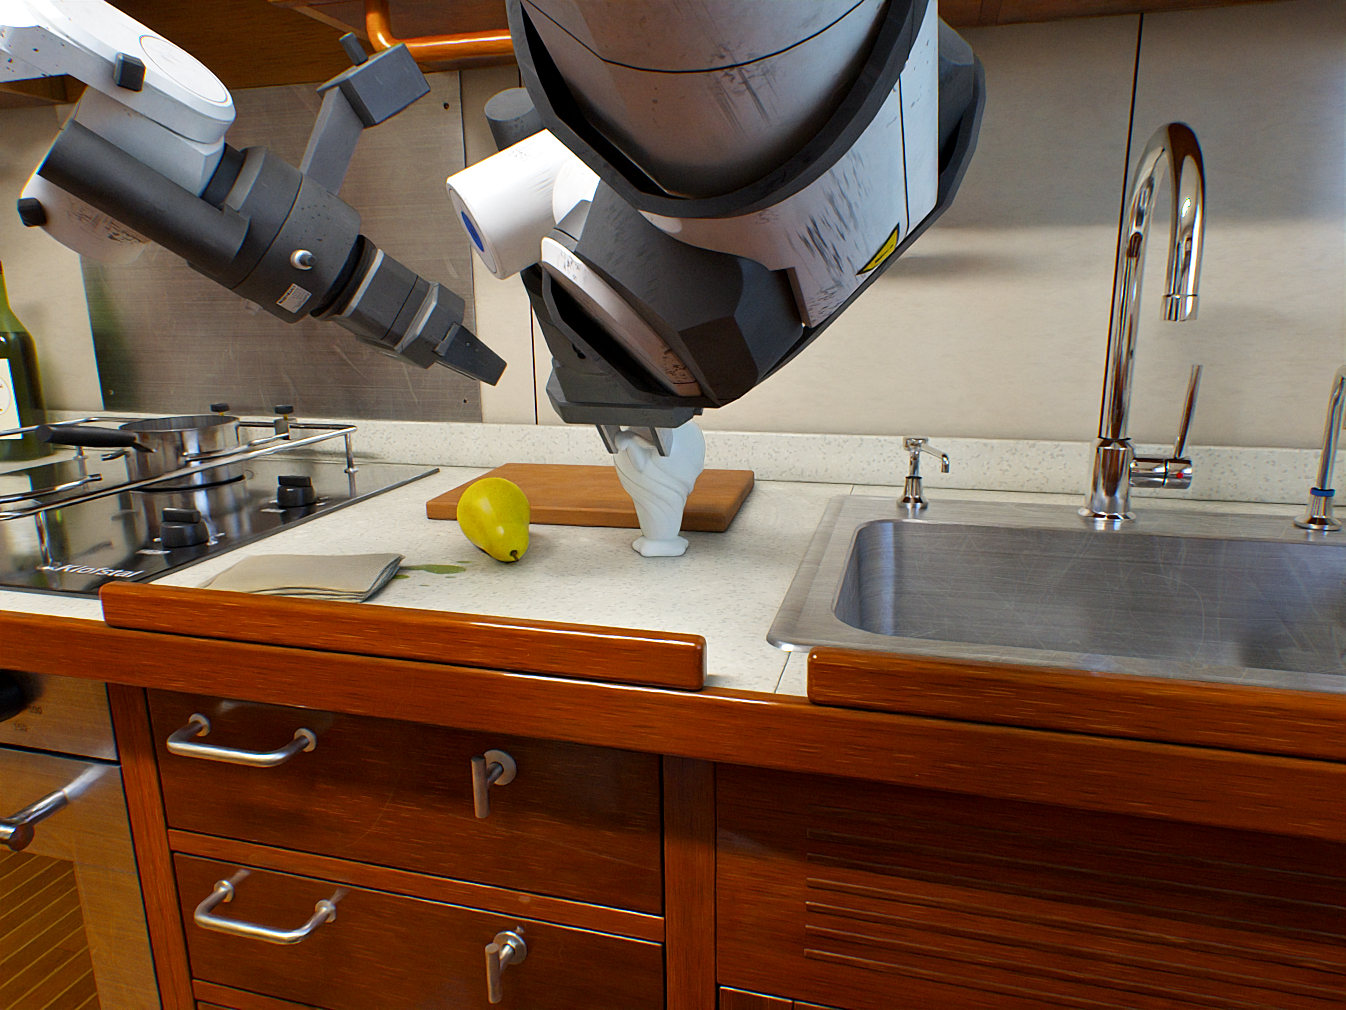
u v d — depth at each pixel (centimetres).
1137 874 52.3
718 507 89.7
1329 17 87.1
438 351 59.1
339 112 56.6
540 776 62.0
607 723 54.7
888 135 20.9
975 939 56.0
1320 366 93.9
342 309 57.9
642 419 68.2
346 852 68.4
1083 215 96.6
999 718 48.2
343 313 57.5
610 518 89.8
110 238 52.0
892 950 57.8
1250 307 94.4
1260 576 83.4
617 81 18.2
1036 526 88.2
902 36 17.7
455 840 65.3
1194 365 85.2
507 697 56.3
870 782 55.5
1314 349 93.7
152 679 64.0
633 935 63.0
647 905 62.1
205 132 50.3
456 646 56.5
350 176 118.0
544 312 58.7
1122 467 87.4
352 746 65.9
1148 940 52.9
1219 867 50.9
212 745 65.1
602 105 20.1
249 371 129.2
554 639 54.5
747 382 28.7
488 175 51.0
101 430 97.0
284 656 60.3
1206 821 46.4
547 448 118.1
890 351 105.2
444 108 112.5
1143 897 52.6
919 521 91.0
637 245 25.2
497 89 110.6
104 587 63.6
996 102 96.4
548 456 118.3
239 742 68.8
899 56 18.2
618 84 18.3
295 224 54.0
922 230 28.4
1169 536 84.9
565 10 17.1
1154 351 97.8
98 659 65.0
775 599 69.1
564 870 63.3
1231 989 52.4
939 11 89.4
